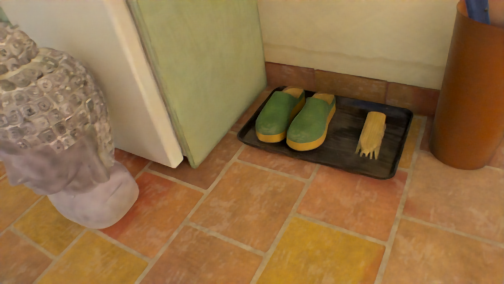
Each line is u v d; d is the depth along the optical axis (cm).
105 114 86.3
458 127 85.0
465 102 79.6
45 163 76.1
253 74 125.7
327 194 93.7
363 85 116.7
